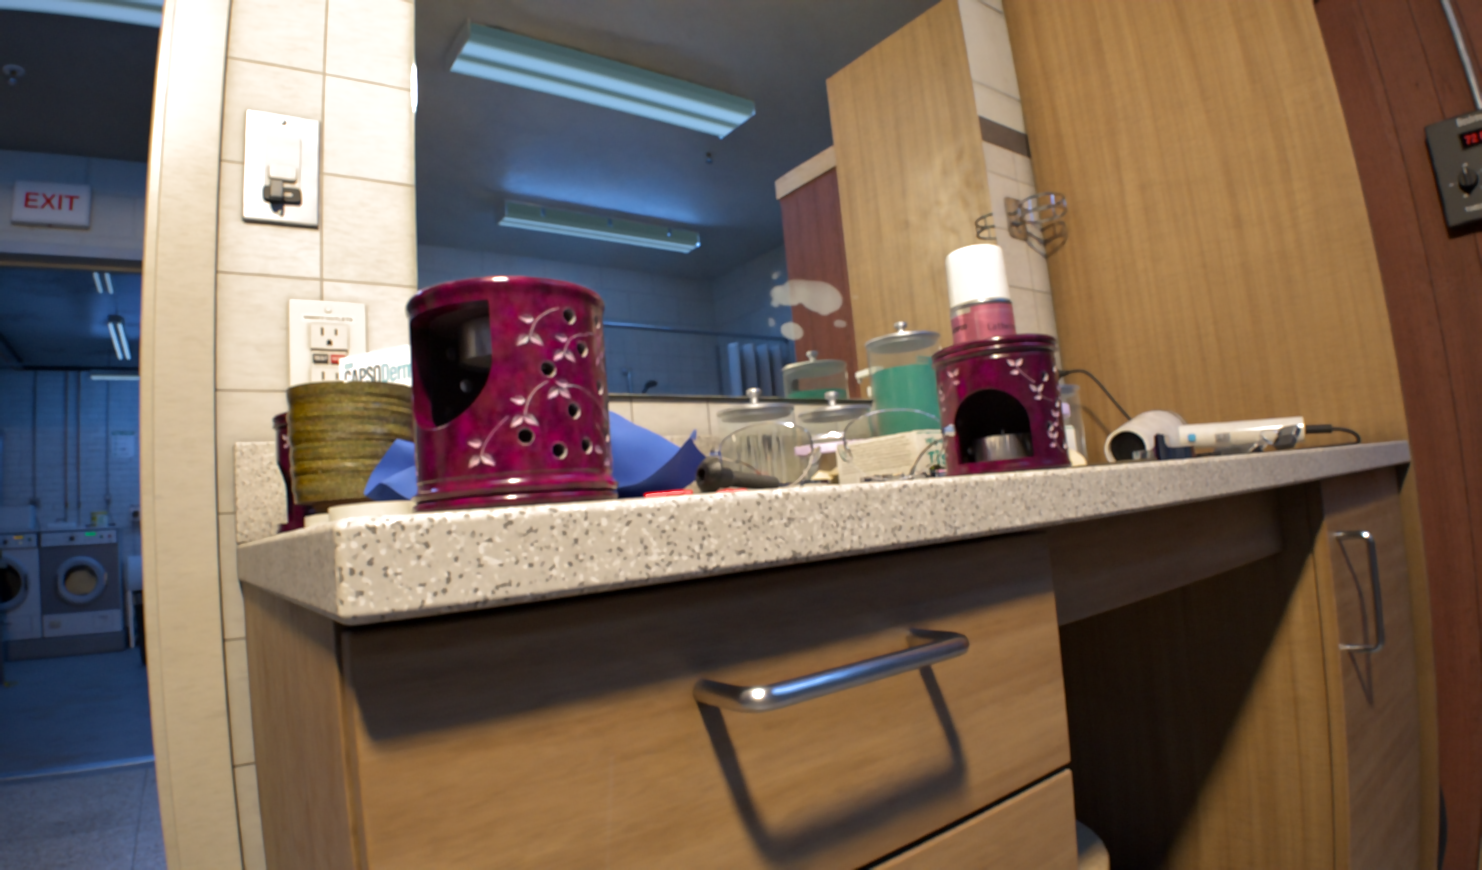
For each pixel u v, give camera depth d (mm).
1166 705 942
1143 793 962
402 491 374
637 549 282
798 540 327
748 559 311
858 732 361
